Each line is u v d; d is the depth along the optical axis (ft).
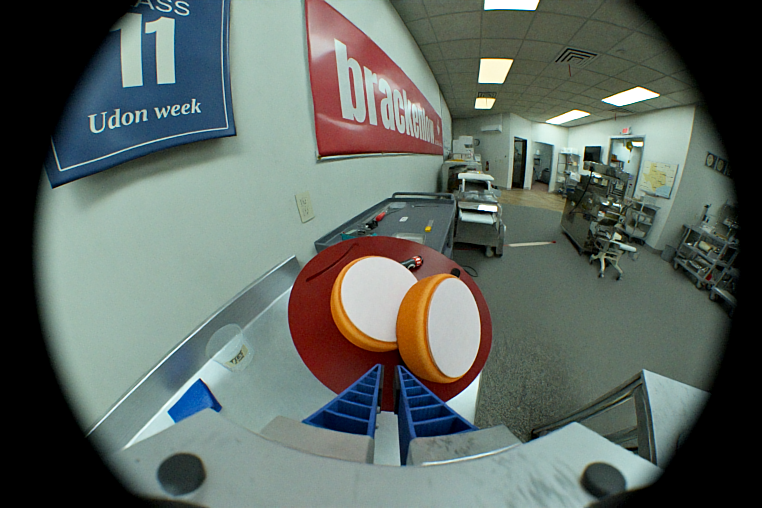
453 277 0.461
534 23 1.917
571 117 9.370
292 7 0.784
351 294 0.432
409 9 2.655
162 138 0.484
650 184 3.595
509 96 9.609
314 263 0.705
